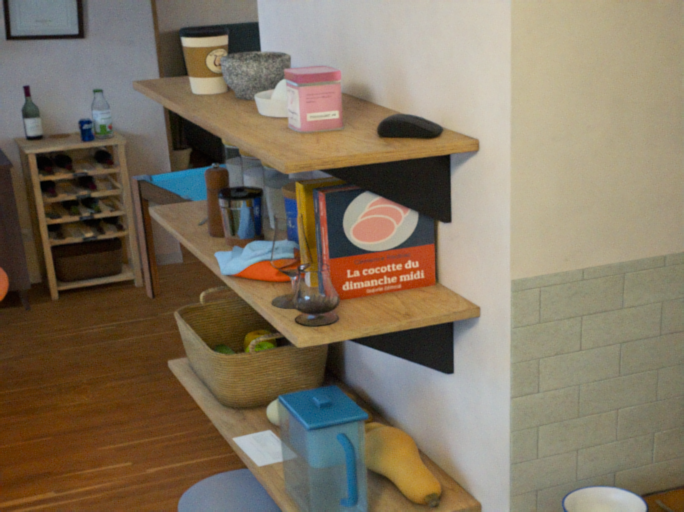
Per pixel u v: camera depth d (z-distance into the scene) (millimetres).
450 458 2195
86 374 4708
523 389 1923
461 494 2141
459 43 1829
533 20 1690
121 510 3659
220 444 4072
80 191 5463
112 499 3727
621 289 1922
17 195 5666
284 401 2048
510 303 1856
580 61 1743
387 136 1861
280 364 2494
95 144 5385
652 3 1753
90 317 5342
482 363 1989
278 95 2079
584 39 1732
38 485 3833
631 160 1843
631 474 2083
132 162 5816
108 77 5621
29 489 3809
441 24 1870
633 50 1770
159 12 8391
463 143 1824
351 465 1947
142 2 5552
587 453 2026
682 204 1912
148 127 5782
